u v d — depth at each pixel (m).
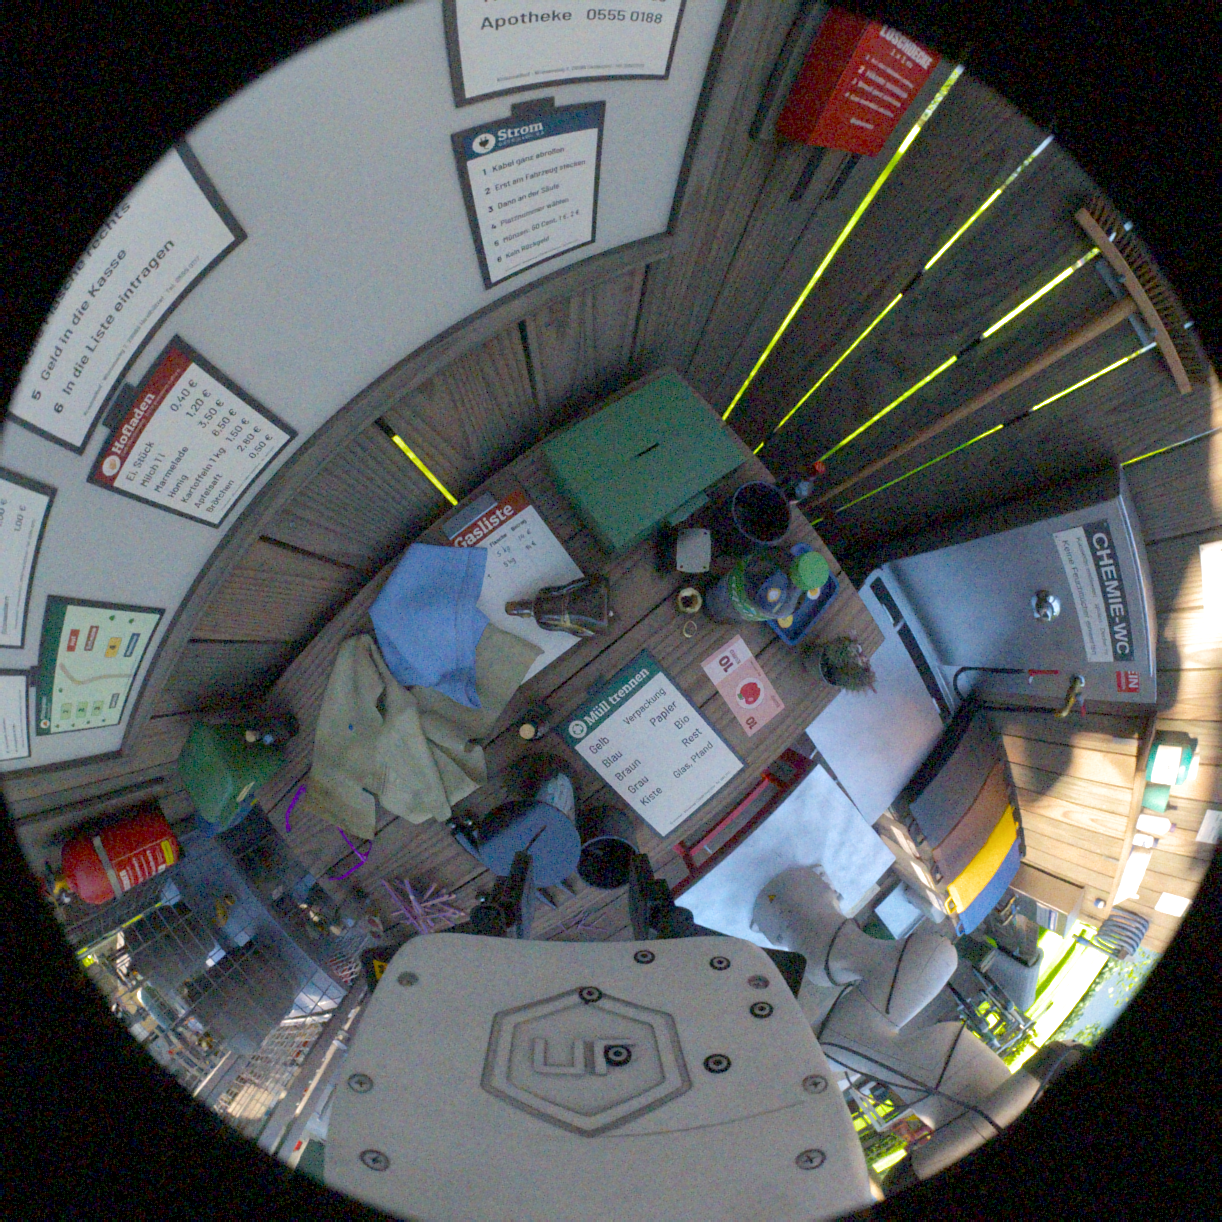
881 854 0.618
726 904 0.587
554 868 0.329
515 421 0.492
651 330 0.490
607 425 0.441
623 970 0.070
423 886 0.462
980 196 0.154
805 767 0.640
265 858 0.782
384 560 0.544
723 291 0.486
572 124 0.118
